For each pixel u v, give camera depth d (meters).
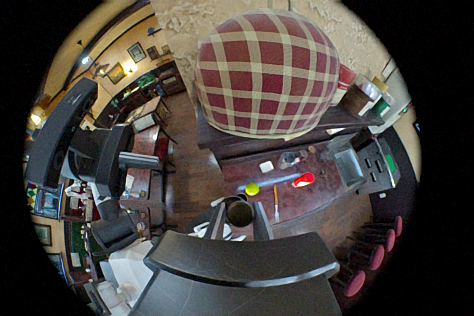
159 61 1.942
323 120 0.154
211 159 1.656
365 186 0.692
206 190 1.465
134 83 2.258
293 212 0.467
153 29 1.021
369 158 0.624
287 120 0.119
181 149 1.839
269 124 0.131
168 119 2.315
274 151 0.565
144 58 1.683
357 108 0.119
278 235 1.042
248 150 0.568
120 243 0.178
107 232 0.159
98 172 0.076
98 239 0.124
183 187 1.535
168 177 1.648
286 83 0.075
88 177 0.069
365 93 0.077
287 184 0.539
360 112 0.118
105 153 0.088
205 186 1.491
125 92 2.389
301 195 0.494
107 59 1.105
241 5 0.056
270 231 0.057
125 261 0.132
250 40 0.054
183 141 1.911
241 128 0.152
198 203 1.402
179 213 1.374
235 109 0.122
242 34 0.052
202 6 0.056
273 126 0.133
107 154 0.089
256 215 0.081
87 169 0.069
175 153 1.827
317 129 0.163
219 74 0.089
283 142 0.522
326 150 0.564
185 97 2.636
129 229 0.228
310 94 0.078
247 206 0.084
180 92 2.867
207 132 0.181
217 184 1.477
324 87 0.068
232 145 0.477
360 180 0.392
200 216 1.168
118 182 0.110
